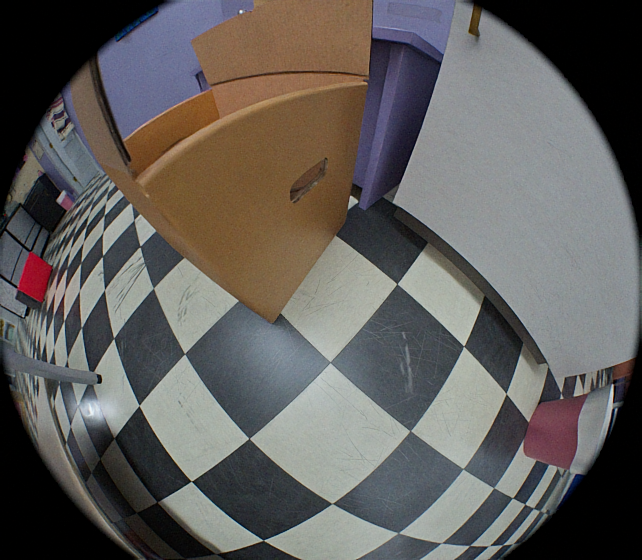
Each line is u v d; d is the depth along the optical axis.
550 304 0.187
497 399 0.289
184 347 0.348
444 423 0.286
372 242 0.456
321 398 0.320
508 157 0.136
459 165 0.215
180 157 0.070
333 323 0.377
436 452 0.259
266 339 0.363
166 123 0.216
